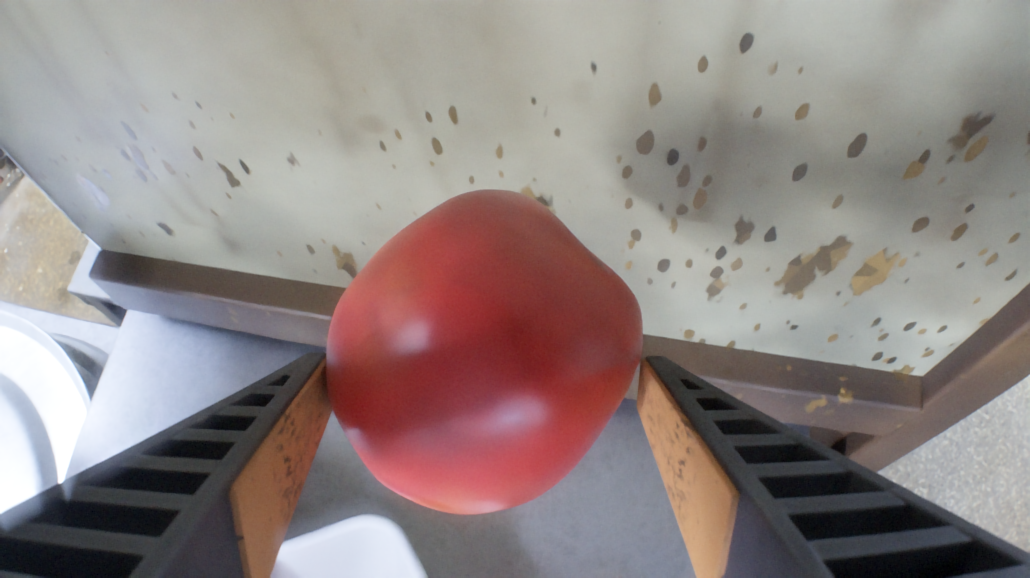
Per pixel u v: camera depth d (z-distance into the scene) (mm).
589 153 226
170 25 204
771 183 219
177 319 428
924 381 316
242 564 88
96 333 769
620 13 172
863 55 164
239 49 210
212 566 77
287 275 362
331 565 329
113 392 407
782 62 174
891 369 320
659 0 165
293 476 111
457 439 114
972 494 1235
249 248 342
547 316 114
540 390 112
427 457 117
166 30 206
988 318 259
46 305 1567
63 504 77
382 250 129
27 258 1636
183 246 356
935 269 239
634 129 211
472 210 124
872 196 212
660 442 125
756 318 302
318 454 384
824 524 80
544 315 114
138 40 213
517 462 117
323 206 290
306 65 212
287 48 206
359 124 235
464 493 121
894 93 172
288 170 270
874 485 85
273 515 100
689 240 259
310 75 216
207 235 338
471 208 125
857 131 189
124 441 393
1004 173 186
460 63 200
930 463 1273
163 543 69
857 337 298
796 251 250
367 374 117
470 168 246
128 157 283
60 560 67
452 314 110
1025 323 230
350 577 339
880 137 188
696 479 102
